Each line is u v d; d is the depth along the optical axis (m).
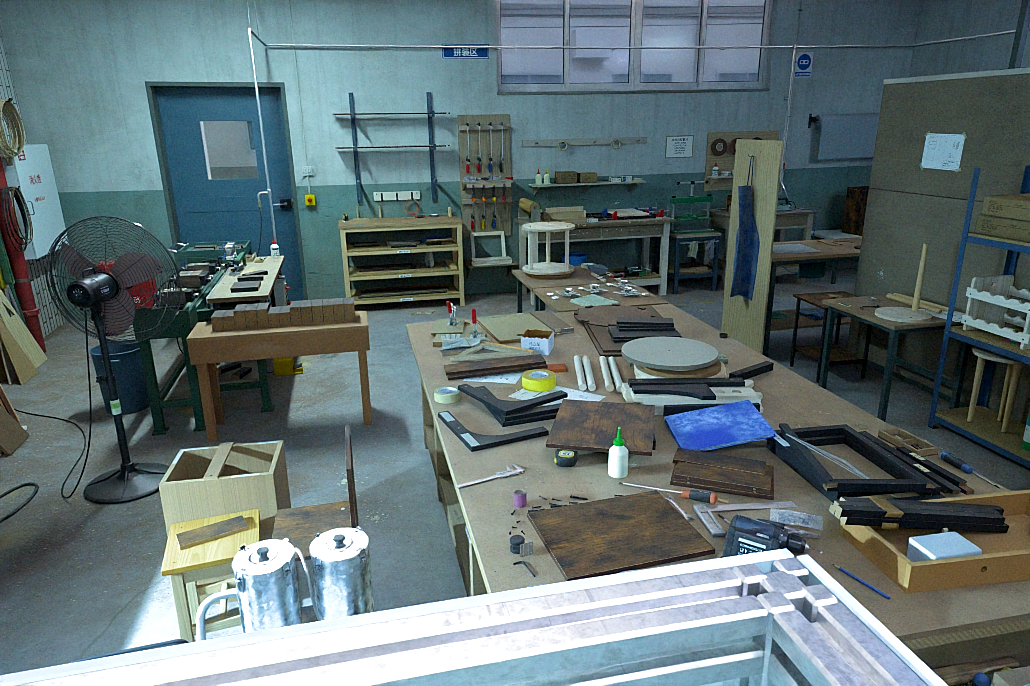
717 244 7.508
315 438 4.267
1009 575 1.745
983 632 1.632
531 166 7.409
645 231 7.264
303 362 5.608
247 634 0.264
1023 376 4.086
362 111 6.888
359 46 6.643
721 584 0.288
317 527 2.519
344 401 4.819
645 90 7.436
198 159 6.873
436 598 2.832
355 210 7.140
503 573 1.796
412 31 6.785
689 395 2.705
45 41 6.177
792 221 7.649
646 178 7.728
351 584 1.894
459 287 7.167
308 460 3.993
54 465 3.998
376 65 6.799
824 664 0.246
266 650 0.256
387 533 3.278
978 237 3.875
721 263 7.941
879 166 5.021
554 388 3.006
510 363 3.194
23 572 3.062
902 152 4.810
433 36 6.838
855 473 2.180
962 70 7.403
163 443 4.240
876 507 1.857
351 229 6.757
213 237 7.104
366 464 3.935
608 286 4.774
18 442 4.236
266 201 7.111
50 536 3.319
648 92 7.449
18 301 5.721
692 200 7.499
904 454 2.351
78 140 6.438
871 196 5.117
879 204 5.048
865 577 1.767
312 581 2.951
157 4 6.275
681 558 1.836
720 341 3.597
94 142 6.470
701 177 7.868
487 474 2.292
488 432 2.597
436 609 0.275
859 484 2.047
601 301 4.351
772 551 0.308
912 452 2.345
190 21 6.364
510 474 2.278
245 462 2.972
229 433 4.357
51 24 6.152
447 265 7.291
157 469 3.848
